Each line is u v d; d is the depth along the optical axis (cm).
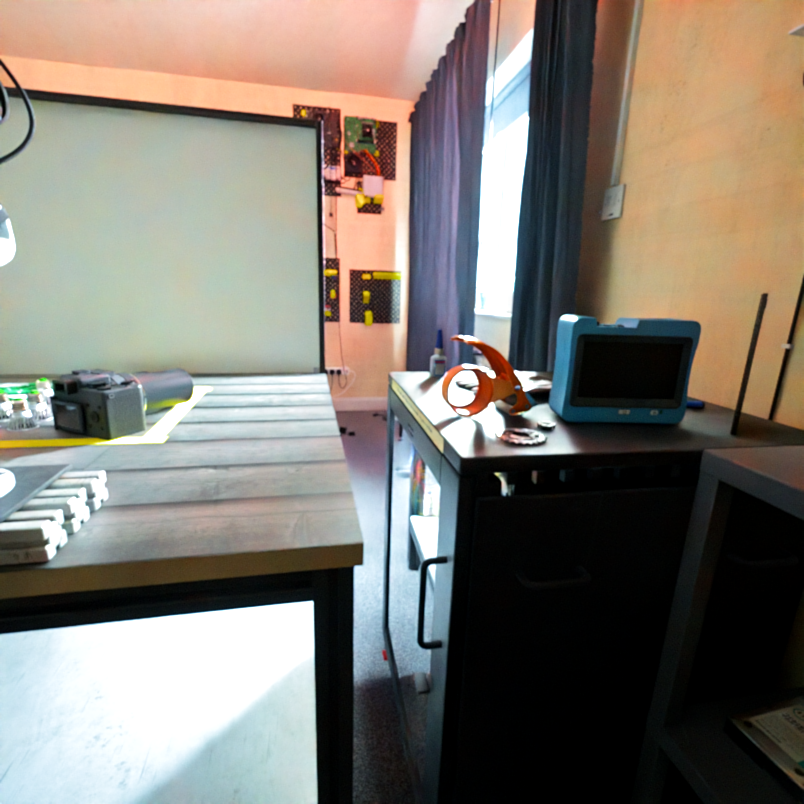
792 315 81.6
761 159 86.7
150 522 55.3
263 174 137.7
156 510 58.3
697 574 58.0
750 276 89.3
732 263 93.1
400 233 376.3
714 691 75.4
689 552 59.1
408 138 359.1
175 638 108.2
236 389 127.2
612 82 129.5
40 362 138.4
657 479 103.6
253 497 62.7
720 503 55.7
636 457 60.5
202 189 135.4
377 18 246.8
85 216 131.2
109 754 81.2
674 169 107.7
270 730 86.5
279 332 150.3
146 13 249.1
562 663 67.6
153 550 49.5
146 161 130.8
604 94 133.1
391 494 115.4
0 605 46.8
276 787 76.7
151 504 59.8
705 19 98.6
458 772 69.4
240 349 149.2
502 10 203.3
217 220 138.3
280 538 52.7
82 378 83.0
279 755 82.0
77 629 110.0
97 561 47.3
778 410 84.3
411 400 84.8
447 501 61.8
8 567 45.8
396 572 121.7
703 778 57.7
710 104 97.7
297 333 151.6
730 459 53.1
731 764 59.5
